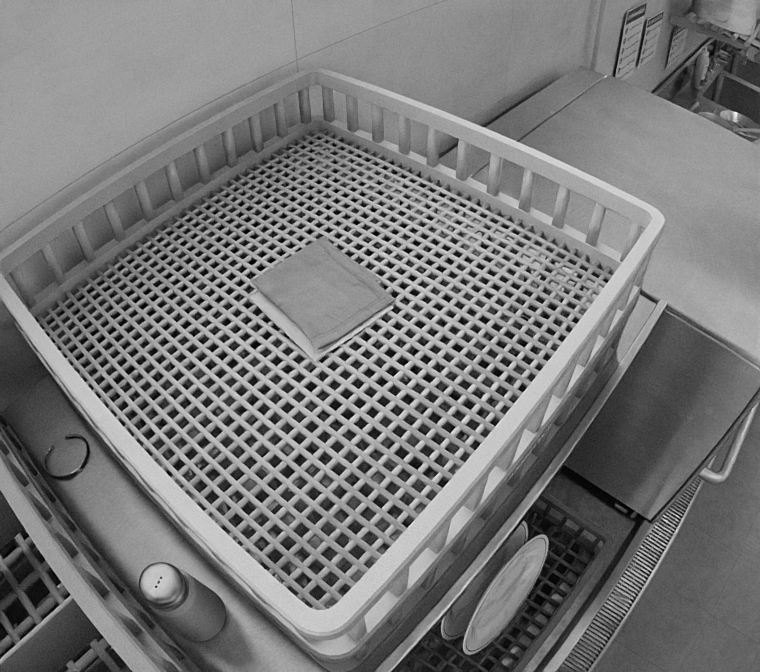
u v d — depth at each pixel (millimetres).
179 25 594
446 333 568
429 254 639
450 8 960
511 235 659
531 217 664
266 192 718
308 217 686
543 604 1119
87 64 531
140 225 666
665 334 900
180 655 437
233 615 494
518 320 577
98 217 650
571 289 605
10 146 508
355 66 865
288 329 563
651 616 1869
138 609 453
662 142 1176
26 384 670
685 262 925
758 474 2217
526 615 1105
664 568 1991
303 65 782
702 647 1753
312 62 792
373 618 385
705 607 1860
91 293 612
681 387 937
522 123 1210
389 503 457
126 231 660
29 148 528
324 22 764
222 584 514
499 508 554
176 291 610
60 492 570
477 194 700
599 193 579
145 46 576
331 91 768
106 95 572
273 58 733
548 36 1300
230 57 679
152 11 556
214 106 703
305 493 465
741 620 1797
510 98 1312
